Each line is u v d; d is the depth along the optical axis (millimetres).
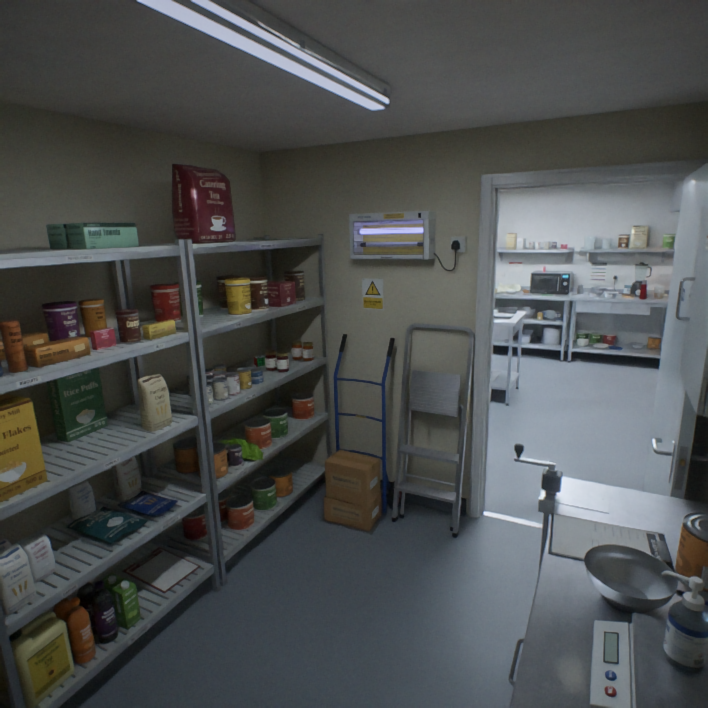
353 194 3114
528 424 4721
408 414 3175
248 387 2753
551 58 1612
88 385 2170
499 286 7313
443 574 2708
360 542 3003
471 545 2949
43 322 2168
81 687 2084
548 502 1734
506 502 3398
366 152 3013
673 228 6409
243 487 3346
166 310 2469
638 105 2288
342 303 3331
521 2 1202
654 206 6447
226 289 2660
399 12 1241
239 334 3340
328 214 3225
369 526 3099
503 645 2240
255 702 1998
